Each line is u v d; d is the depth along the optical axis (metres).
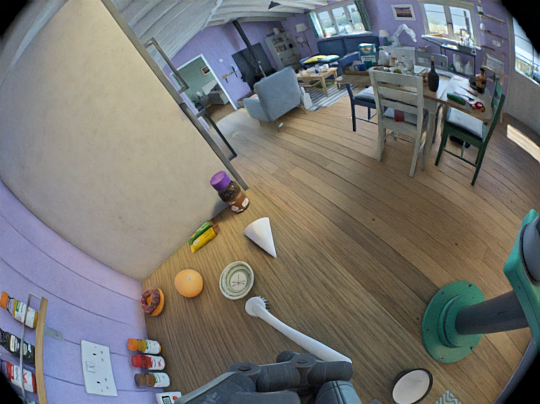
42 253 0.211
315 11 2.410
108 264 0.457
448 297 0.586
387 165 1.415
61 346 0.118
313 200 1.580
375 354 0.195
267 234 0.418
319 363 0.070
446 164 1.075
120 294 0.432
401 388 0.110
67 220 0.313
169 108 0.359
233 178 0.563
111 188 0.370
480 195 0.745
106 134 0.301
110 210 0.393
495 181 0.663
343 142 1.863
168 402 0.200
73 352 0.137
